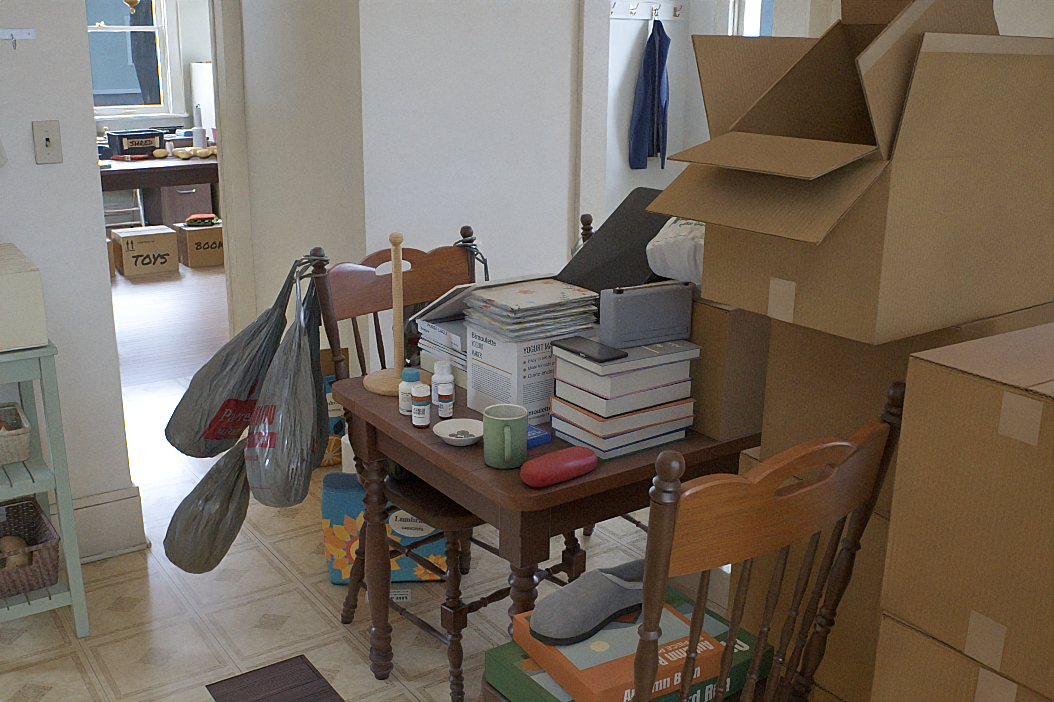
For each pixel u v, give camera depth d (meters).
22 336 2.399
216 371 2.463
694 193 1.504
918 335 1.562
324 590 2.918
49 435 2.491
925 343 1.554
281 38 4.101
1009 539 1.157
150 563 3.051
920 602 1.278
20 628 2.692
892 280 1.389
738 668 1.685
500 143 3.559
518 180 3.638
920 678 1.290
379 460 2.345
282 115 4.207
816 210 1.335
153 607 2.812
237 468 2.509
